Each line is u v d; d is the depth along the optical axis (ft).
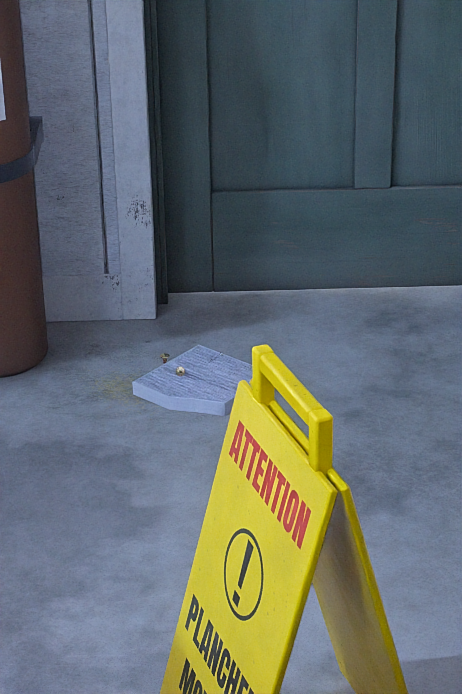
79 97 9.720
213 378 9.530
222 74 10.038
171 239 10.556
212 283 10.733
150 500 8.436
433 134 10.273
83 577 7.802
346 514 5.493
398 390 9.508
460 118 10.223
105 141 9.866
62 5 9.433
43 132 9.822
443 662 7.146
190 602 6.470
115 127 9.798
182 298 10.766
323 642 7.295
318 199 10.440
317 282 10.743
